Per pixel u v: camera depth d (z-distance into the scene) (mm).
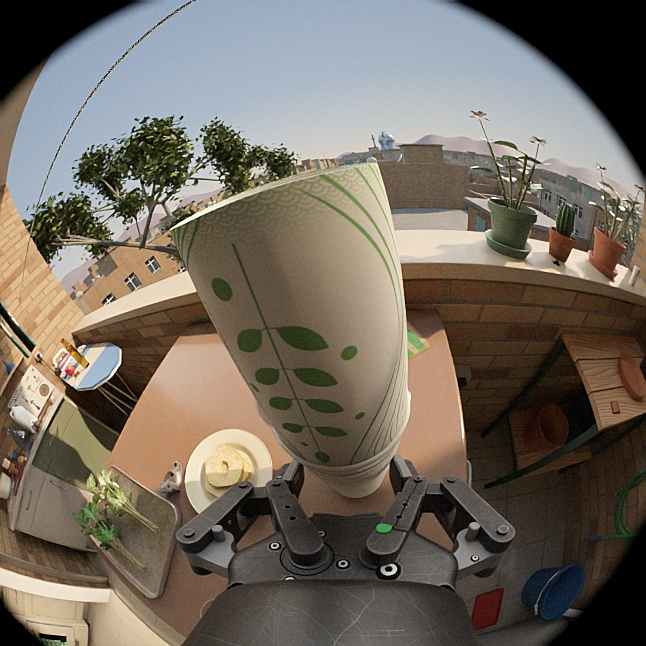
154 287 845
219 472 296
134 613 430
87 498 916
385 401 66
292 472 127
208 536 66
